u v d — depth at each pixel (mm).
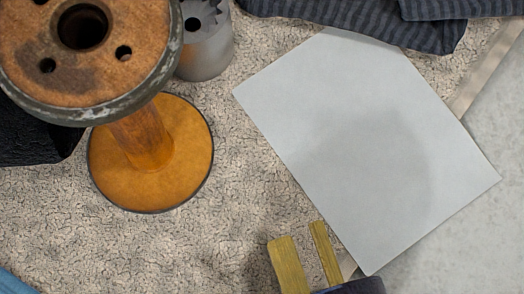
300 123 385
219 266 365
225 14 353
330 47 397
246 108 388
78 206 375
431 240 371
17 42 241
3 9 244
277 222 370
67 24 247
